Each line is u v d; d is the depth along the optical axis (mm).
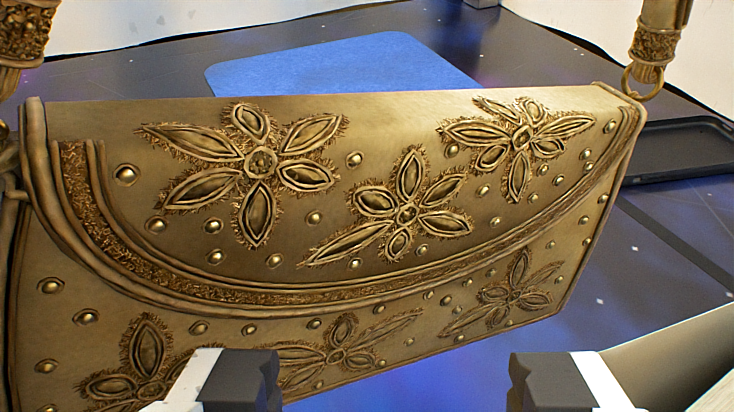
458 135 147
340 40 686
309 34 711
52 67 635
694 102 770
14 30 88
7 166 102
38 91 587
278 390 100
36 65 95
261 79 600
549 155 173
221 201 123
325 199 138
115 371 142
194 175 115
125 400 149
